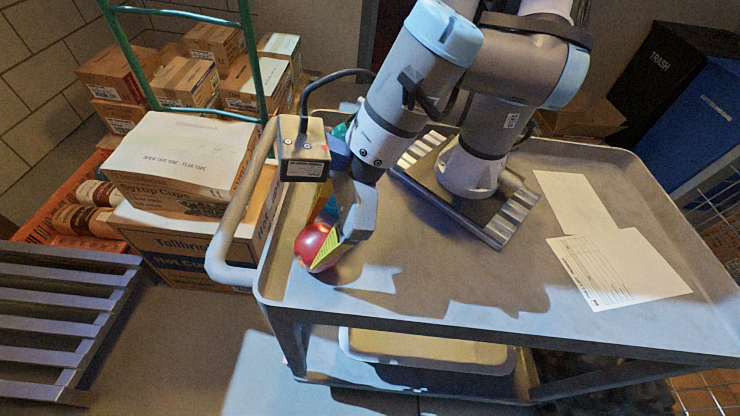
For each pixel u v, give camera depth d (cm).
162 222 86.2
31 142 152.0
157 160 79.0
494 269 51.4
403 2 374.0
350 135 29.5
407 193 60.6
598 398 86.5
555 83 28.4
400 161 60.4
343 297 45.6
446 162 56.7
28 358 86.0
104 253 108.1
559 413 95.2
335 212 51.7
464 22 22.2
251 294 121.0
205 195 81.6
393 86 24.5
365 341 98.7
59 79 162.0
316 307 39.7
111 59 139.2
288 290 45.4
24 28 142.9
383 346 98.3
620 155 71.4
